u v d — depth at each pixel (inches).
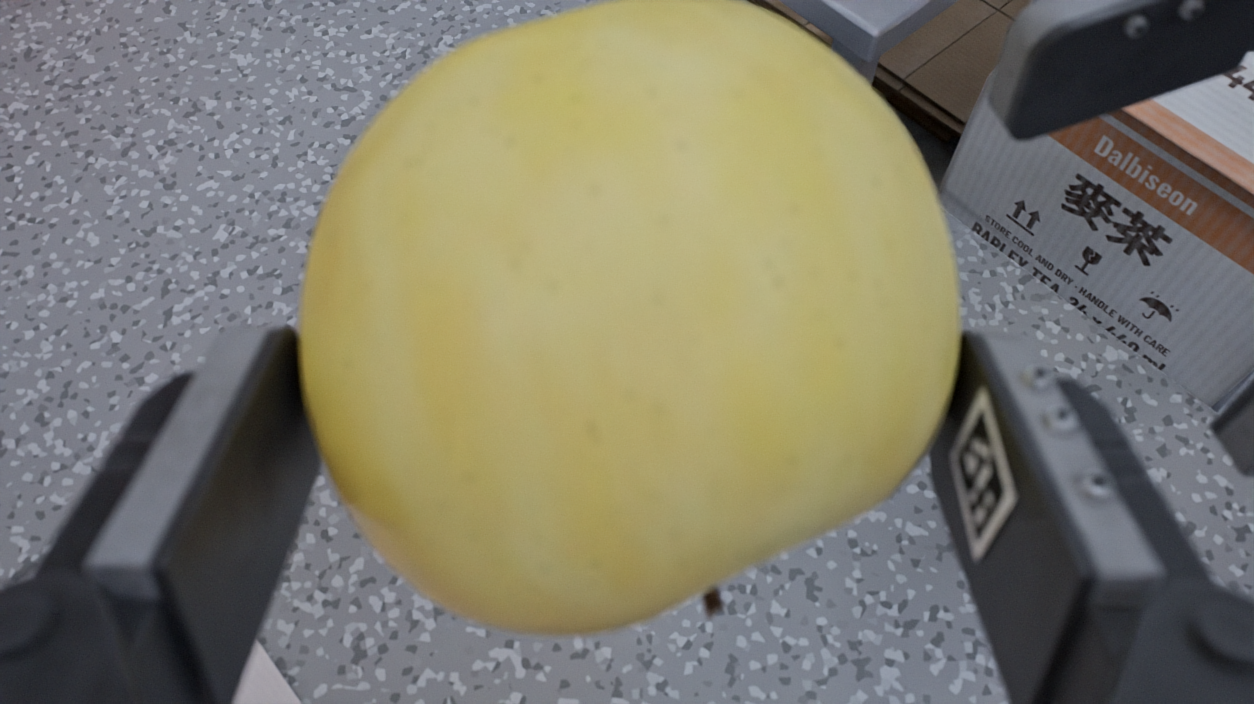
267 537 4.09
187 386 4.19
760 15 4.14
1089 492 3.44
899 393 3.64
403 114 3.86
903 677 9.05
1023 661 3.64
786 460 3.42
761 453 3.37
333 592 9.41
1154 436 10.35
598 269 3.26
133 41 13.28
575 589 3.57
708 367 3.26
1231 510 9.93
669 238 3.28
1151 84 5.61
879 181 3.68
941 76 50.33
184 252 11.47
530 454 3.33
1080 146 26.57
